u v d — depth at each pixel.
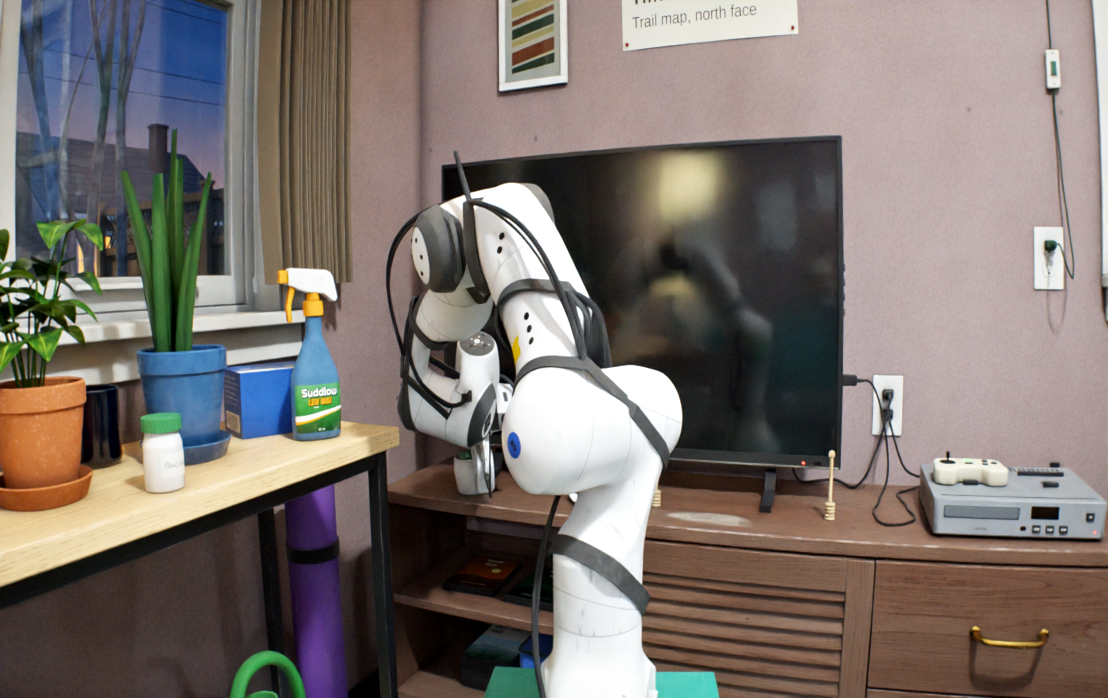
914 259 1.534
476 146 1.957
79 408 0.753
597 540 0.811
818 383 1.421
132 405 1.153
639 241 1.556
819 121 1.601
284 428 1.156
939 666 1.140
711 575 1.300
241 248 1.505
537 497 1.540
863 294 1.584
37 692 0.948
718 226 1.487
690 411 1.531
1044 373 1.426
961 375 1.503
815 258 1.411
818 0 1.583
